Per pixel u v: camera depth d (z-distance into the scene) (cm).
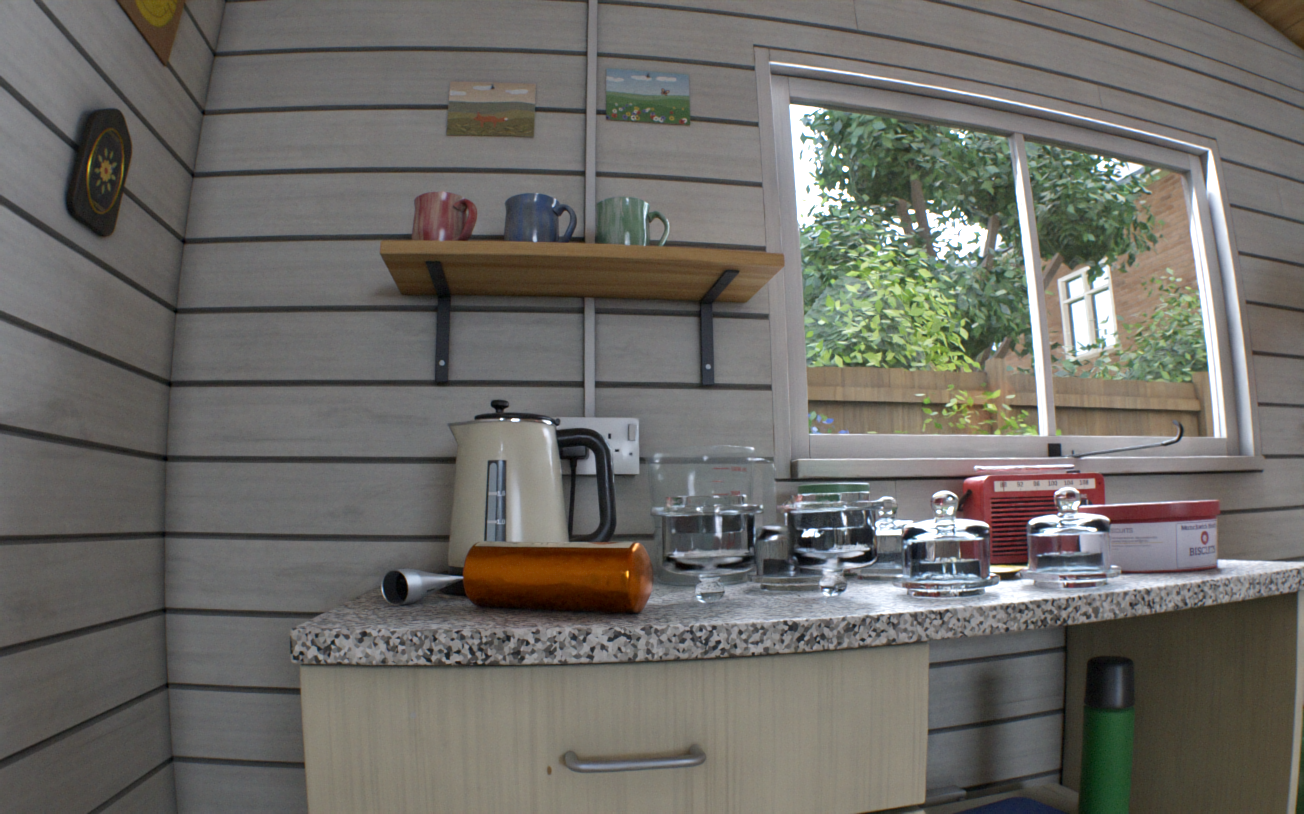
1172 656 102.9
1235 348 147.6
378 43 119.9
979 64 139.8
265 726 106.6
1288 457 145.3
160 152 99.8
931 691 124.5
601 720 63.7
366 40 119.6
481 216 120.0
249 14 116.6
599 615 70.8
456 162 120.1
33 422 72.4
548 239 106.7
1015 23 143.0
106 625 88.1
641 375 121.6
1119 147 148.6
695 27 129.8
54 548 76.2
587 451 113.2
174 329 109.9
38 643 72.0
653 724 64.4
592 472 115.3
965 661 126.6
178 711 104.3
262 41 116.6
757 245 127.1
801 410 129.5
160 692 101.7
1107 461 131.7
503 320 118.9
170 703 104.2
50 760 71.1
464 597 86.0
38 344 72.9
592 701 63.8
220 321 111.4
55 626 75.4
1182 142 148.6
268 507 110.1
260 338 112.3
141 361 99.0
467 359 117.4
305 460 112.2
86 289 82.8
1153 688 106.3
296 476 111.3
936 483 128.3
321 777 59.3
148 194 97.5
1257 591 74.9
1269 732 83.2
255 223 113.7
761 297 126.3
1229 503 140.2
